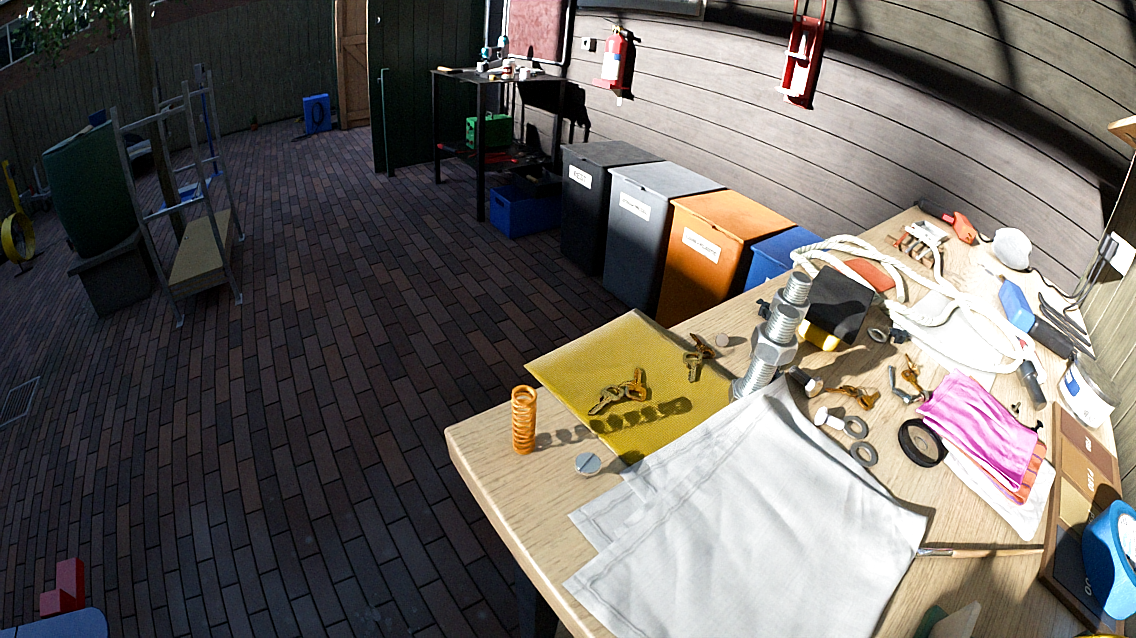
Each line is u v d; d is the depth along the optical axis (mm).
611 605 194
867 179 1266
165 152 1576
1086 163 596
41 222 2330
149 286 1647
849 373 360
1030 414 321
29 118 1954
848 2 1045
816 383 321
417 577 937
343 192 2768
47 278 1592
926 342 401
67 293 1519
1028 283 660
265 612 746
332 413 1312
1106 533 145
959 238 773
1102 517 161
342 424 1285
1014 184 830
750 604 192
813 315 363
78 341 1260
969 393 327
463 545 1033
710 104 1695
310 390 1380
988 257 726
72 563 138
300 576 858
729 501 245
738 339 386
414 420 1351
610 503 246
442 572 961
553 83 2498
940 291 519
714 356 358
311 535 961
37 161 2313
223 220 1921
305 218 2422
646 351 358
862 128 1212
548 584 204
